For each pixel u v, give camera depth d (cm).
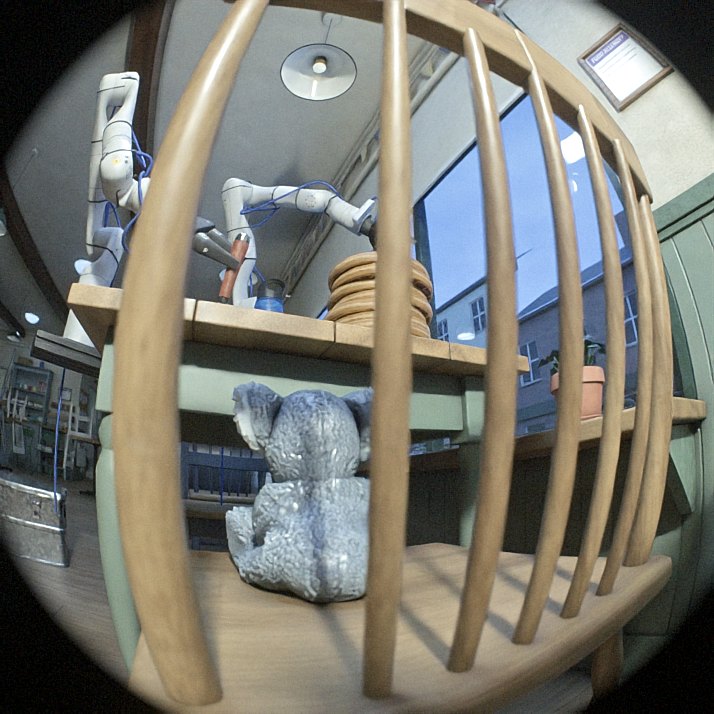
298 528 26.4
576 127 22.4
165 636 8.1
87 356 67.1
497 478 13.4
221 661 12.3
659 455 23.0
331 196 111.7
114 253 76.8
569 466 15.3
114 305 36.4
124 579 31.7
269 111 210.2
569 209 17.0
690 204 50.6
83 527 185.5
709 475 44.1
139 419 9.2
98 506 33.7
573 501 74.6
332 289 64.7
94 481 376.7
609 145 23.2
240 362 48.3
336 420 32.4
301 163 262.2
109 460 36.0
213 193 284.1
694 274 52.4
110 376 38.5
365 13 15.2
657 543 50.7
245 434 31.2
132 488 8.8
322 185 287.8
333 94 130.9
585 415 64.8
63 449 513.3
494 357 14.1
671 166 54.8
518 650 13.5
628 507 18.8
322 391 35.3
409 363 12.1
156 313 9.8
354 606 23.7
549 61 21.1
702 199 47.4
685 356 54.1
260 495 30.1
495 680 11.2
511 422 13.7
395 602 11.2
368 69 182.4
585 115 20.6
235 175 267.2
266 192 114.9
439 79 156.3
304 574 23.7
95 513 254.4
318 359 53.3
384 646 10.8
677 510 48.9
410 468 101.5
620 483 64.0
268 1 13.2
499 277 14.3
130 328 9.4
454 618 20.0
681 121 48.7
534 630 14.2
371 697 10.4
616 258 18.9
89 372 72.1
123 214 287.7
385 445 11.6
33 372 514.6
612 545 18.9
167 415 9.9
